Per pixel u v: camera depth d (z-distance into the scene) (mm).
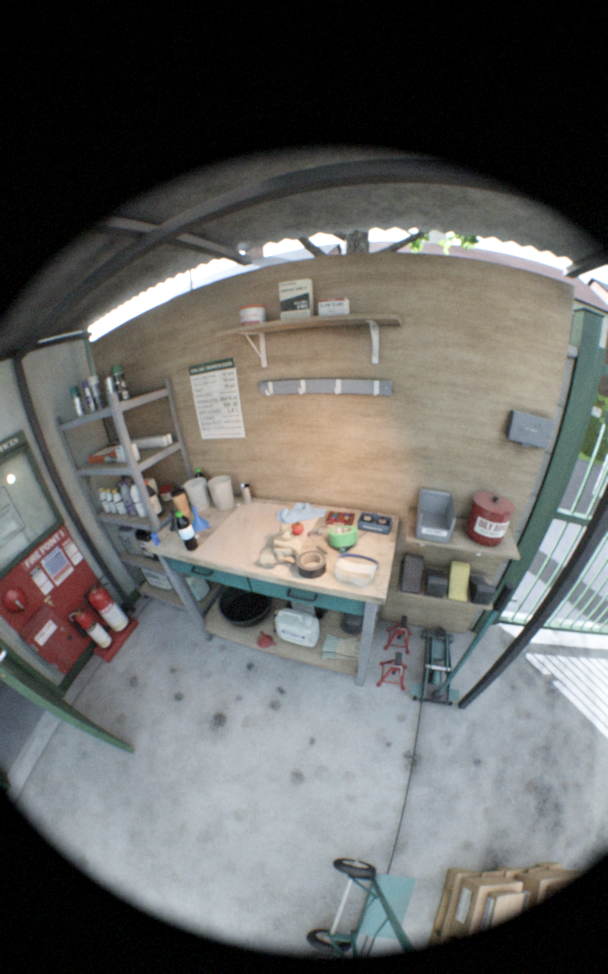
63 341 863
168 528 1338
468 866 671
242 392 1156
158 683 1508
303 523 1322
